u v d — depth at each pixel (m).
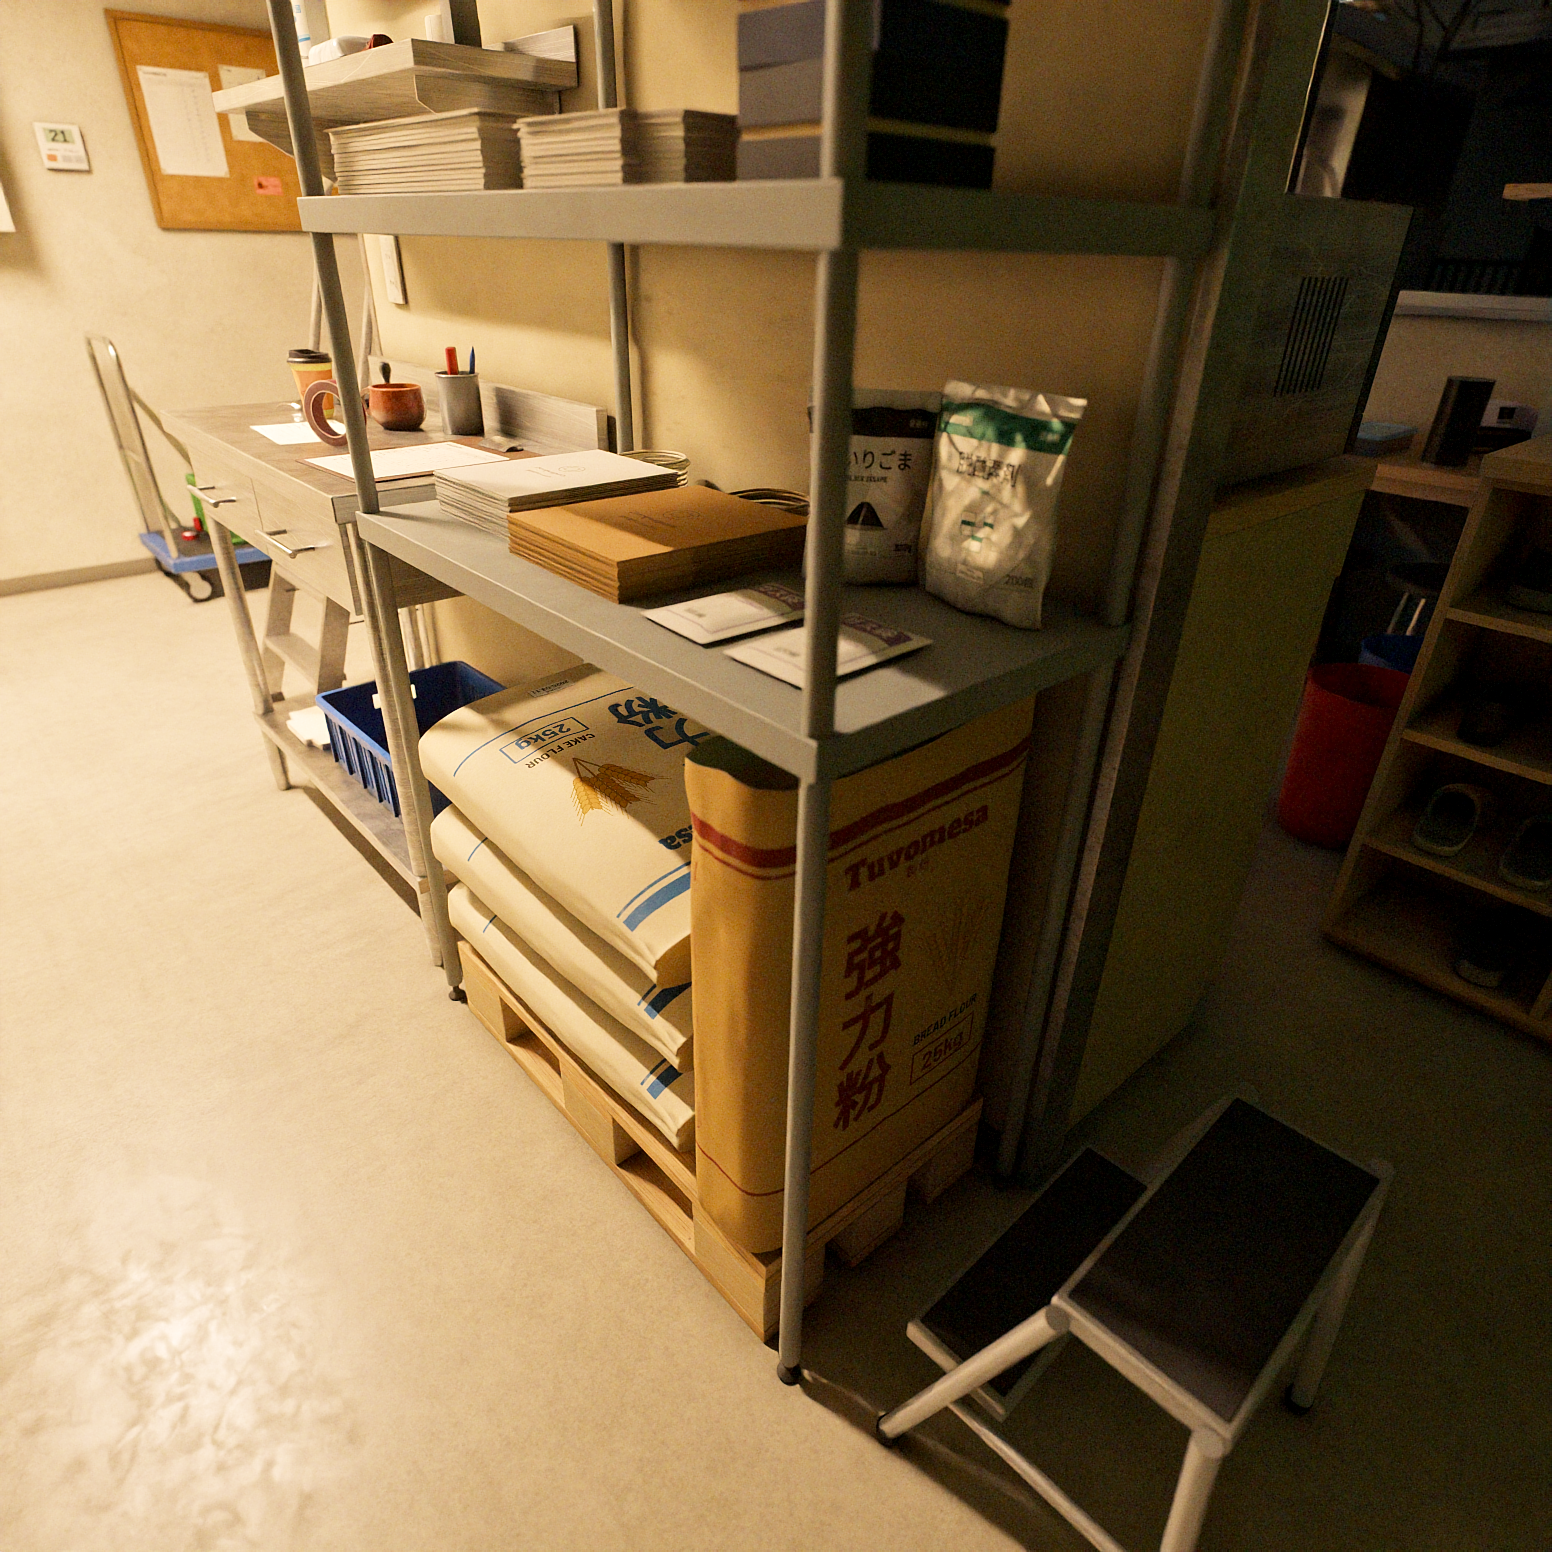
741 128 0.704
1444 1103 1.555
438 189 0.967
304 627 3.294
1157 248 0.781
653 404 1.485
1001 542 0.941
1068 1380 1.161
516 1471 1.062
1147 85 0.835
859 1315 1.225
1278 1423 1.124
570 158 0.800
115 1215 1.325
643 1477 1.060
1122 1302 0.832
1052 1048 1.269
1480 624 1.531
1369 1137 1.491
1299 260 0.999
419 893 1.691
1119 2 0.831
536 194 0.783
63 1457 1.064
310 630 3.270
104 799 2.281
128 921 1.884
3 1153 1.409
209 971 1.763
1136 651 1.003
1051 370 0.982
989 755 1.020
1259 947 1.893
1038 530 0.909
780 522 1.136
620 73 1.315
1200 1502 0.756
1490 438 2.521
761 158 0.693
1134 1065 1.584
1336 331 1.117
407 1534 1.008
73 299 3.316
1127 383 0.928
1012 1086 1.304
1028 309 0.980
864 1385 1.150
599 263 1.477
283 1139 1.442
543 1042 1.454
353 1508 1.028
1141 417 0.892
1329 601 2.718
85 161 3.193
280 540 1.657
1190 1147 0.979
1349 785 2.121
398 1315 1.212
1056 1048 1.264
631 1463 1.071
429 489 1.425
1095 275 0.919
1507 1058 1.646
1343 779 2.121
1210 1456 0.730
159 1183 1.371
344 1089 1.528
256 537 1.764
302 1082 1.539
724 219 0.637
